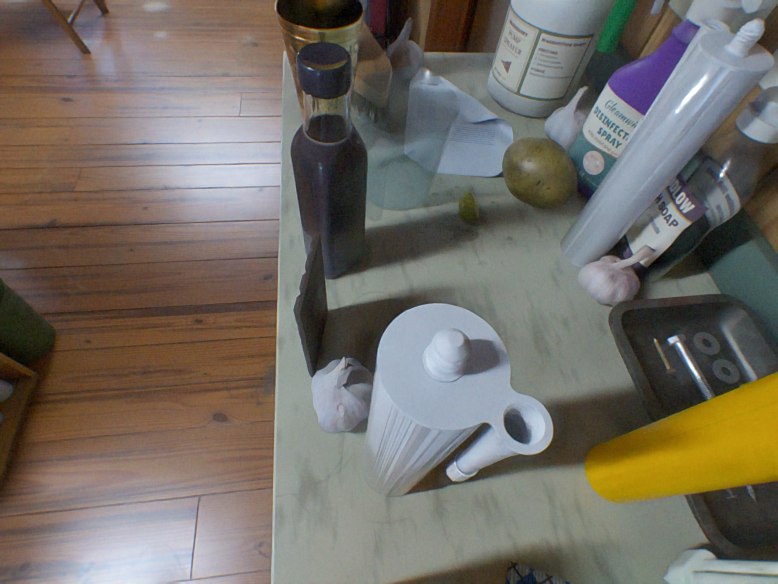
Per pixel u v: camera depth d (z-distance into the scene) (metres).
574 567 0.309
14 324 1.140
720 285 0.451
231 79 2.076
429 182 0.510
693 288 0.453
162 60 2.119
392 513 0.320
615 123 0.437
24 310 1.173
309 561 0.300
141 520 1.075
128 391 1.243
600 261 0.414
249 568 1.037
